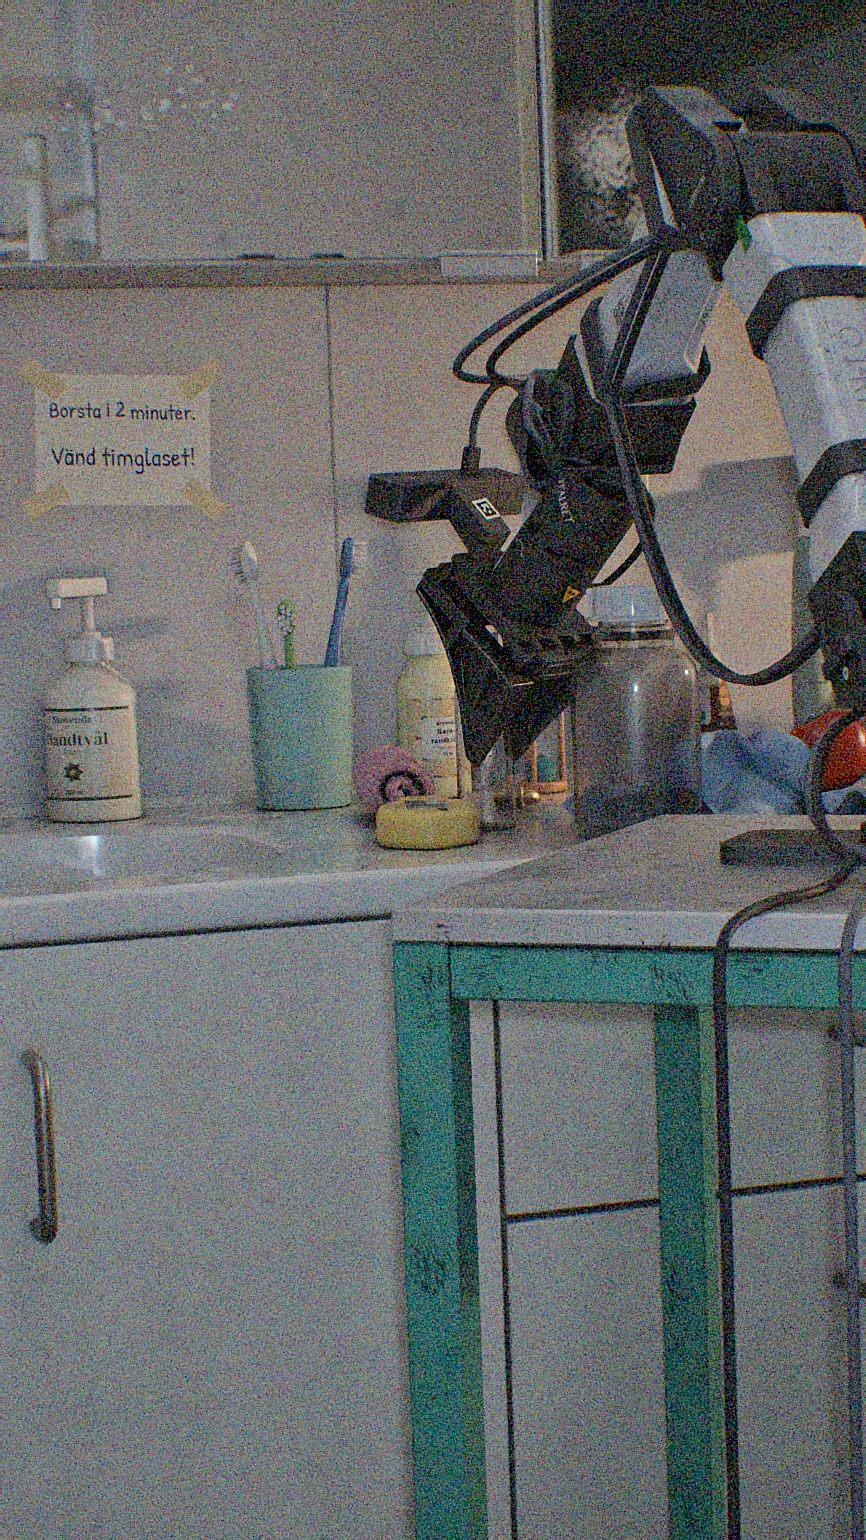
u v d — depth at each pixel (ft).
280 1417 5.494
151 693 6.965
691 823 5.264
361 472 7.095
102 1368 5.377
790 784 6.096
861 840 4.587
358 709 7.132
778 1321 5.814
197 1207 5.415
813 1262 5.830
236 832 6.366
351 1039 5.489
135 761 6.678
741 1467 5.809
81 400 6.861
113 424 6.889
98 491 6.888
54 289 6.827
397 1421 5.569
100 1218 5.357
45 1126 5.173
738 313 7.383
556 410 5.695
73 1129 5.330
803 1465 5.853
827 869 4.499
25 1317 5.325
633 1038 5.673
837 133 5.000
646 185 5.110
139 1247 5.385
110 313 6.873
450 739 6.889
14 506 6.831
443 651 6.898
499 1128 5.622
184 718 6.995
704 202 4.917
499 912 4.175
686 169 4.980
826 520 4.671
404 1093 4.257
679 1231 5.422
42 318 6.823
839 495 4.628
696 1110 5.388
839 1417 5.872
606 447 5.675
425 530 7.157
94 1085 5.337
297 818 6.556
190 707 6.998
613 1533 5.730
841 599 4.549
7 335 6.799
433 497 6.042
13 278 6.506
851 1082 3.904
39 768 6.891
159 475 6.933
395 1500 5.579
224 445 6.982
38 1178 5.191
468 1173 4.289
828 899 4.145
